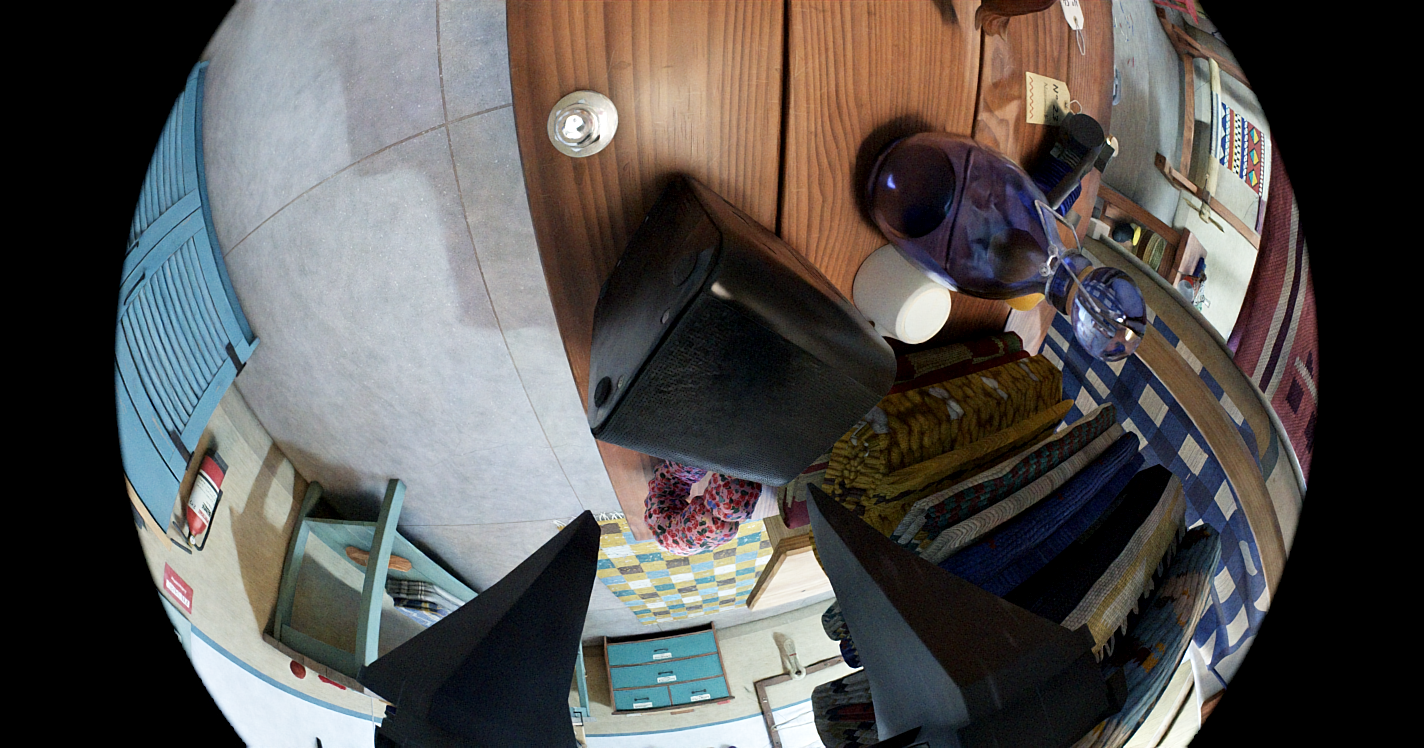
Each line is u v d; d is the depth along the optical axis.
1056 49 0.142
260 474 0.597
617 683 2.275
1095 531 0.151
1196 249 0.463
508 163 0.559
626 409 0.127
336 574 0.876
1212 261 0.763
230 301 0.376
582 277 0.215
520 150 0.161
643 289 0.147
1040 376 0.248
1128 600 0.094
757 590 0.588
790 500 0.373
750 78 0.162
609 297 0.191
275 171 0.322
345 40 0.249
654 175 0.187
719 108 0.170
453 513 1.152
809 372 0.136
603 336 0.171
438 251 0.615
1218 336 0.182
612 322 0.167
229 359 0.365
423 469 0.978
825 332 0.129
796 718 2.304
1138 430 0.269
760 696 2.477
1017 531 0.146
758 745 2.117
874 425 0.231
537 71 0.135
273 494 0.646
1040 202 0.112
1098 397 0.363
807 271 0.159
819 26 0.145
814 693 0.249
